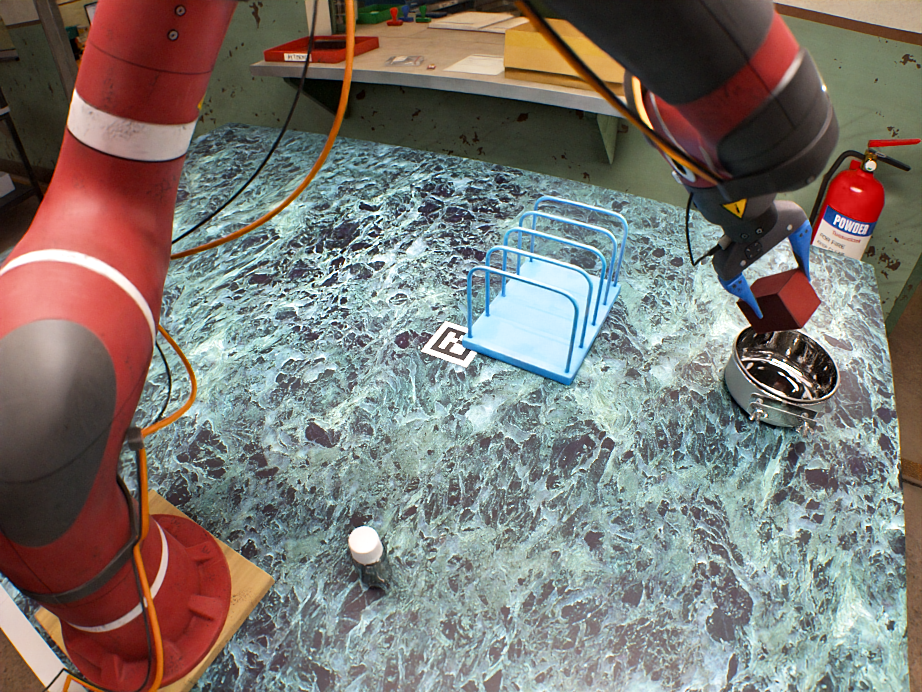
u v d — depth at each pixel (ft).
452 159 4.337
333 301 2.954
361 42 5.149
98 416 0.954
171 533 1.810
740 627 1.584
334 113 5.795
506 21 5.937
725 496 1.972
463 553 1.856
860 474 1.986
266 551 1.862
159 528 1.547
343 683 1.518
